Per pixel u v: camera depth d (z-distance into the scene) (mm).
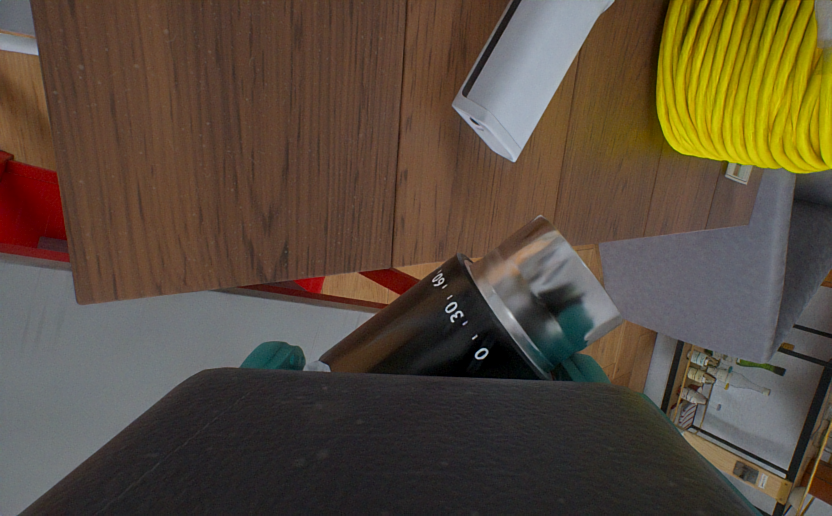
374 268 293
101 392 269
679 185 527
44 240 624
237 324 310
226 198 226
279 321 328
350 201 270
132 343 273
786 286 1158
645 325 1327
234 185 227
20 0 362
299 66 231
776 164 427
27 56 694
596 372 106
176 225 216
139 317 271
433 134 294
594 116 393
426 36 271
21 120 708
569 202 403
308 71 235
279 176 240
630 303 1321
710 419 2298
